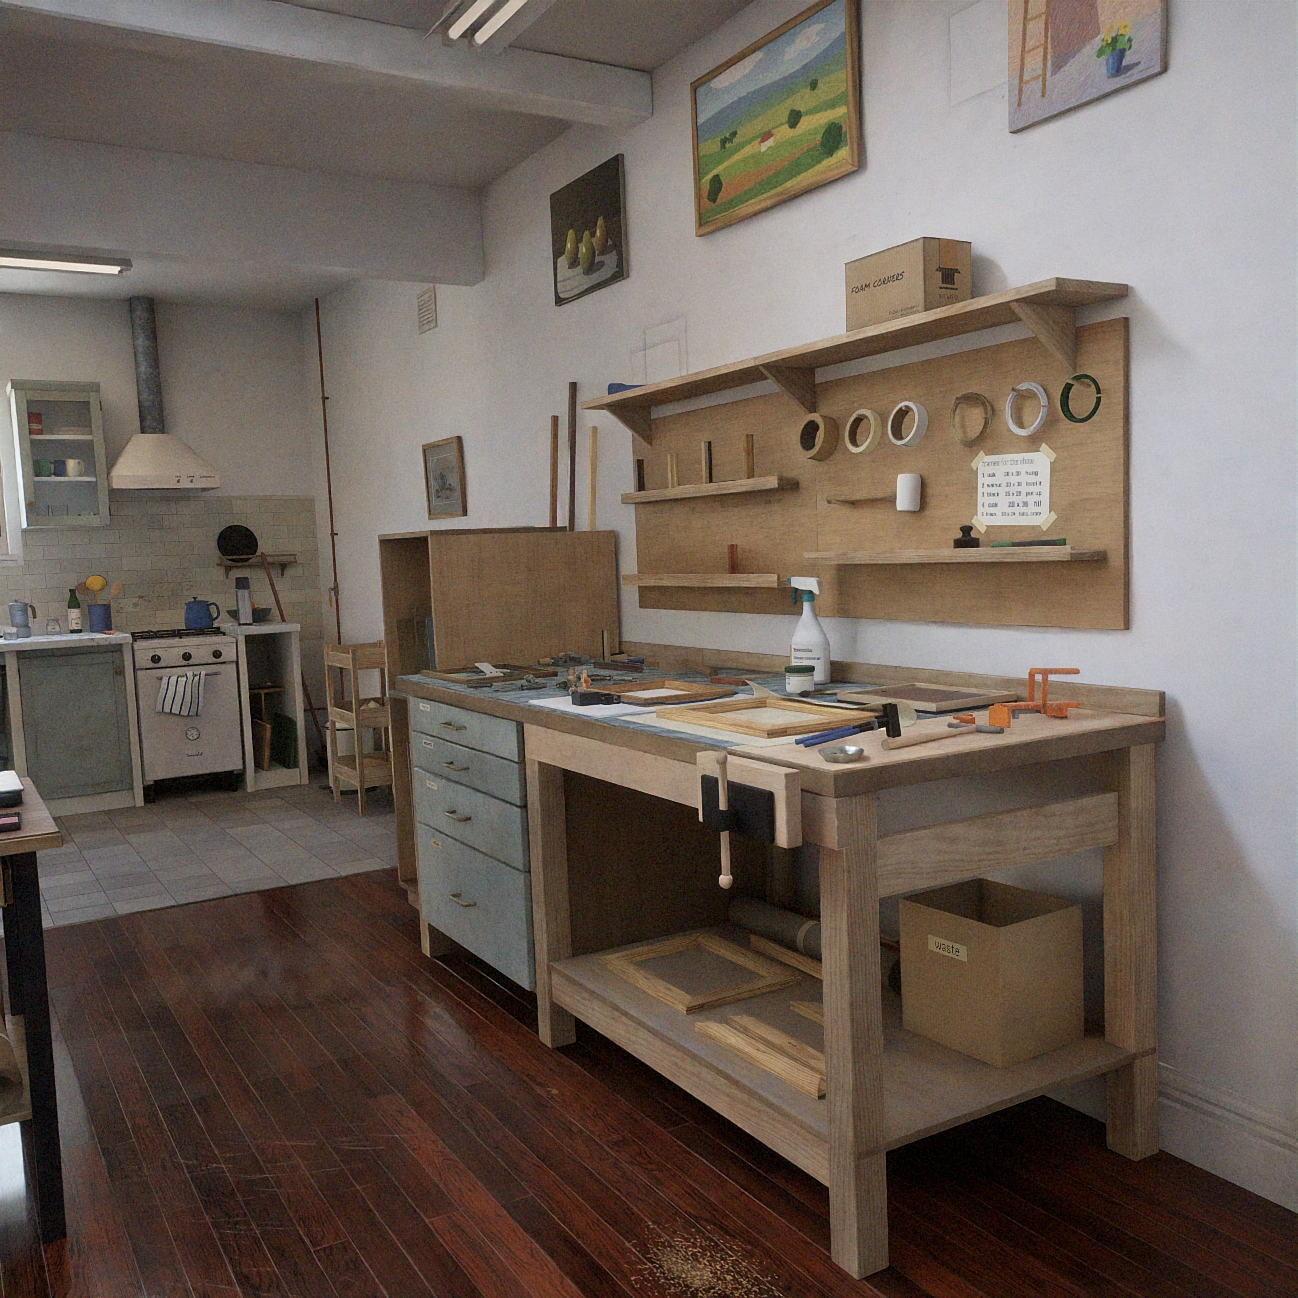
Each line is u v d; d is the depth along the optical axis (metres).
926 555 2.735
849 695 2.707
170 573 6.894
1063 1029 2.423
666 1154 2.502
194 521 6.942
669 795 2.396
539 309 4.541
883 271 2.703
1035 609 2.612
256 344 7.061
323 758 7.177
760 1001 2.716
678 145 3.665
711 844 3.303
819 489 3.199
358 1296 2.072
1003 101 2.602
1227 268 2.200
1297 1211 2.213
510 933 3.162
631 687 3.051
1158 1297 1.988
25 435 6.222
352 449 6.582
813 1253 2.139
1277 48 2.095
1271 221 2.125
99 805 6.274
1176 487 2.321
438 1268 2.141
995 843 2.203
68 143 4.163
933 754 2.054
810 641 3.081
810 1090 2.247
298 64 3.273
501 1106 2.747
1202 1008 2.367
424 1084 2.880
